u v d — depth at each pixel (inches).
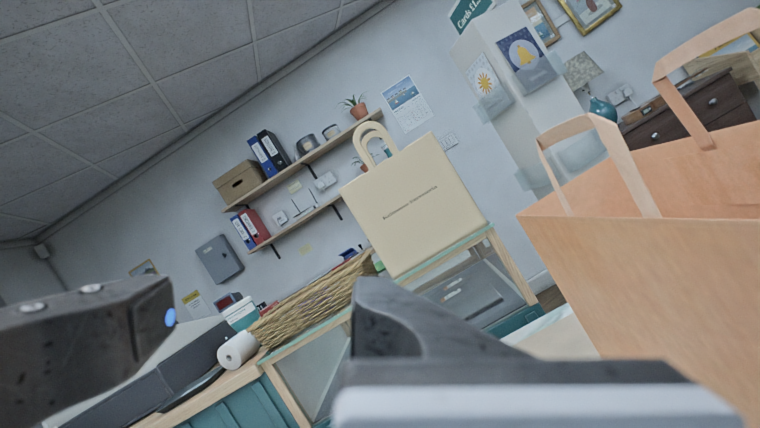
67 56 61.79
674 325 9.70
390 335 3.28
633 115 85.02
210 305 111.86
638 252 9.30
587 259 12.17
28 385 3.00
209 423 34.63
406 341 3.11
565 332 24.54
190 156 109.04
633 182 8.25
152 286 3.95
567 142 36.96
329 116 105.16
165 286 4.14
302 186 107.17
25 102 65.60
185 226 110.69
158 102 87.34
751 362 7.83
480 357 2.56
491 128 102.06
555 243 13.86
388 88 103.30
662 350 11.05
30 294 104.88
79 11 56.03
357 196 32.64
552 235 13.70
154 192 110.66
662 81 11.63
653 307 10.14
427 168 32.00
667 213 15.07
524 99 36.42
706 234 6.96
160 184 110.34
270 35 87.83
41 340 3.05
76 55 62.60
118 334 3.48
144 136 97.16
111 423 40.84
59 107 71.20
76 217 112.74
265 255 109.47
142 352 3.73
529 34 37.24
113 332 3.44
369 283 4.15
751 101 96.67
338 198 99.47
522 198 102.77
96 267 113.77
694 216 13.85
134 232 112.03
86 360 3.30
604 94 99.25
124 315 3.51
